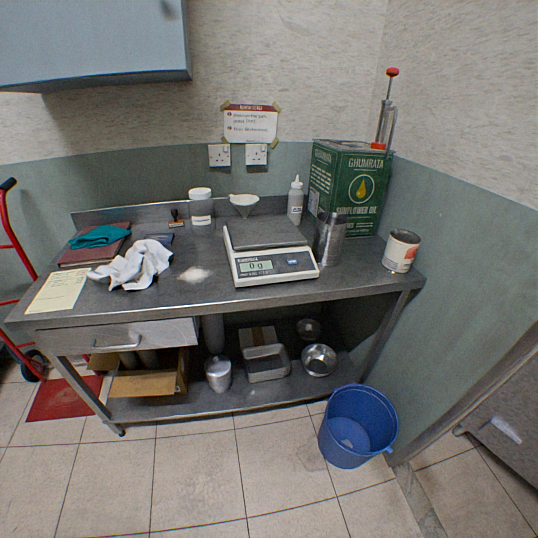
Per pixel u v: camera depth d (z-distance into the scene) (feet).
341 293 2.440
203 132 3.085
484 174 1.836
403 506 2.975
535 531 2.542
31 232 3.358
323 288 2.417
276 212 3.851
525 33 1.321
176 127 2.986
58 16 1.483
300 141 3.361
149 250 2.576
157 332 2.339
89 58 1.688
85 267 2.656
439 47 1.982
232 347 4.583
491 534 2.592
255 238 2.602
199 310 2.248
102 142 2.900
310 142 3.389
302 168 3.603
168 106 2.820
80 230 3.418
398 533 2.726
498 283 1.831
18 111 2.471
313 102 3.069
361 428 3.938
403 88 2.537
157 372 3.279
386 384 3.534
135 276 2.393
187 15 2.200
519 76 1.425
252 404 3.698
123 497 3.044
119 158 3.062
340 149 2.524
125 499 3.027
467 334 2.162
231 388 3.913
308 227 3.493
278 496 3.160
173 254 2.678
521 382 2.576
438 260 2.466
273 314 5.295
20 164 2.807
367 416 3.795
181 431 3.899
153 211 3.490
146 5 1.562
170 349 4.066
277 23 2.472
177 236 3.238
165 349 4.402
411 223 2.808
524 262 1.610
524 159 1.512
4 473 3.078
